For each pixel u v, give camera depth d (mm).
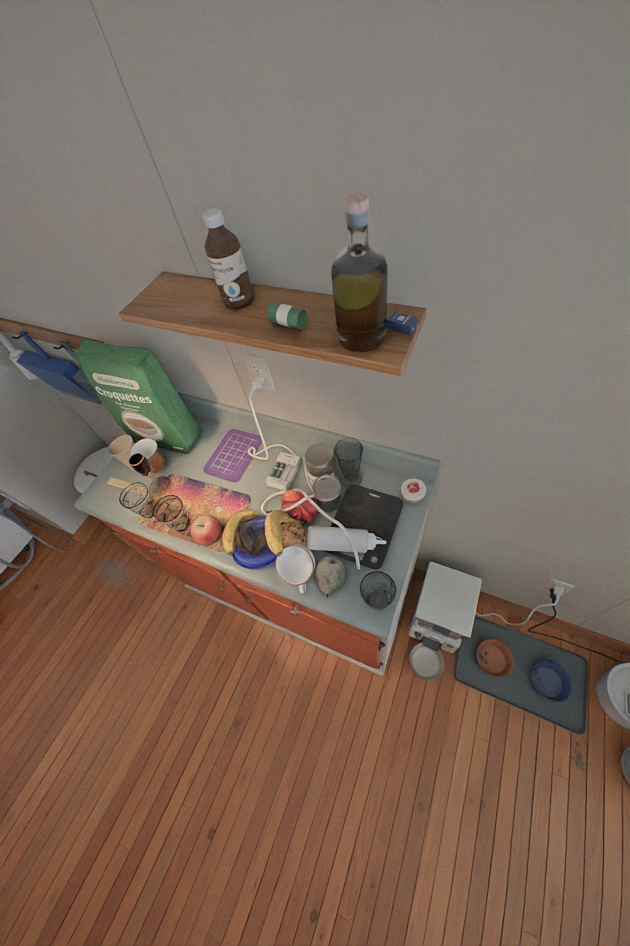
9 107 702
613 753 1347
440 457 1003
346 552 968
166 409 1084
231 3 472
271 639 1685
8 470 1624
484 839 1266
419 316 668
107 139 672
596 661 1500
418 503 1042
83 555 2028
